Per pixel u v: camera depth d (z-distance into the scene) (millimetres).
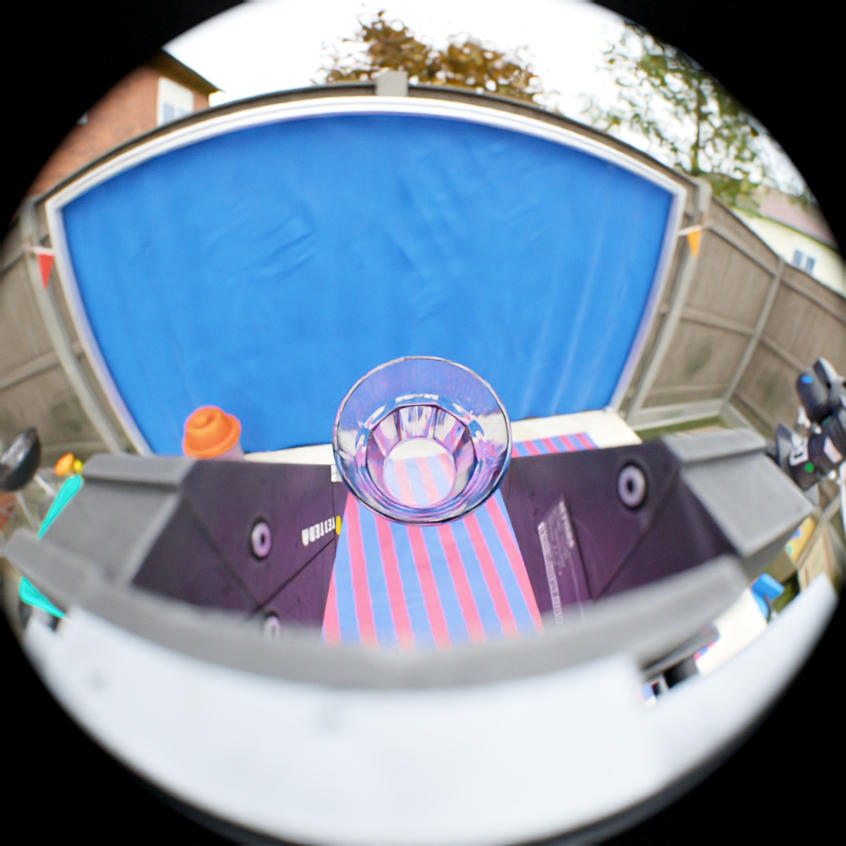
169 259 330
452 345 556
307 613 63
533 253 462
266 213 343
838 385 125
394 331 519
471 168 355
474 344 556
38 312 692
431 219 402
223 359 460
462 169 356
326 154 306
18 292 560
